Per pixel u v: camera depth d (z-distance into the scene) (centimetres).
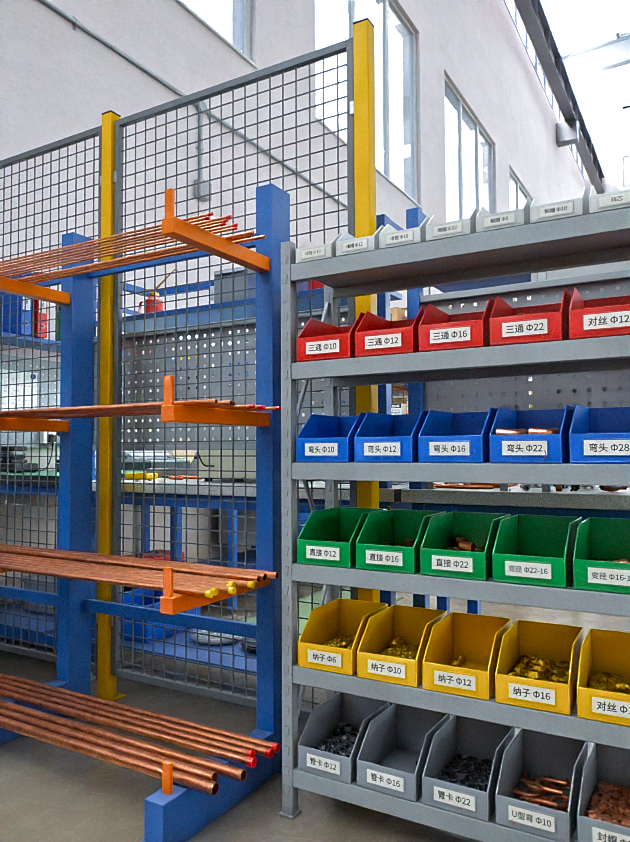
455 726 170.6
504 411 156.9
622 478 133.3
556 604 138.7
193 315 255.0
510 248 147.1
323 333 184.9
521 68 1379.4
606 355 135.5
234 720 229.3
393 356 158.9
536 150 1488.6
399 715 179.3
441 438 152.6
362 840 158.3
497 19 1219.1
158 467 339.8
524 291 189.2
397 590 156.4
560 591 138.4
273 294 196.2
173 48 455.7
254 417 188.0
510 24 1305.6
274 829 163.1
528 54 1435.1
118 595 247.4
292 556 171.5
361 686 160.2
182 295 457.2
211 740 180.7
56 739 181.9
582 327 137.9
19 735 216.3
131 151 419.3
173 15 456.6
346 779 161.4
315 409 222.1
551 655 160.4
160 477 297.4
